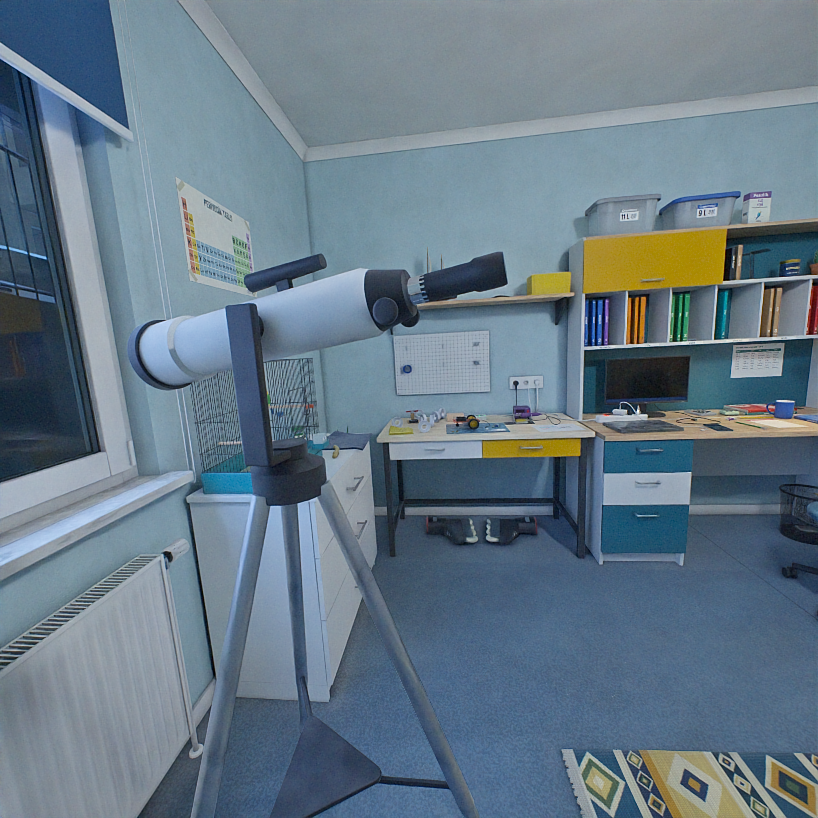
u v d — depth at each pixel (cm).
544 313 255.3
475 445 214.6
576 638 161.3
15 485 85.6
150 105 122.1
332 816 104.1
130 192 113.0
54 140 97.0
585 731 122.9
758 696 131.5
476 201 248.4
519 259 251.4
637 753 114.9
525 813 102.4
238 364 44.6
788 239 230.3
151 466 120.6
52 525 86.8
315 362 265.8
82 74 94.0
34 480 89.5
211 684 140.2
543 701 133.9
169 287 127.6
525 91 205.3
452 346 263.5
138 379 116.1
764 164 227.7
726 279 224.2
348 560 52.6
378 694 140.2
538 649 156.6
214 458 136.8
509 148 241.2
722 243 211.0
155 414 119.6
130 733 95.0
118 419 112.8
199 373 52.9
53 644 78.2
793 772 107.8
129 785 94.8
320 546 129.8
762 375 244.3
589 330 235.7
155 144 123.6
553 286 232.1
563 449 209.6
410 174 250.1
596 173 238.2
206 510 130.4
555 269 250.0
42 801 74.6
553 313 254.7
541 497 276.6
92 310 105.8
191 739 122.0
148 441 119.3
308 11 150.2
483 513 282.0
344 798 56.6
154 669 103.2
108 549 101.7
